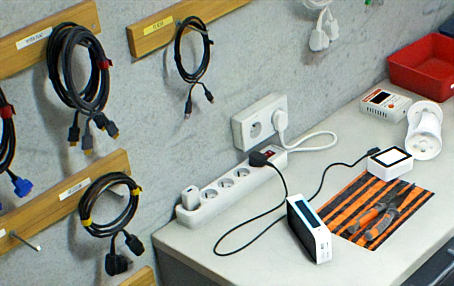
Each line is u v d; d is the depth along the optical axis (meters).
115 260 1.657
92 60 1.434
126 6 1.500
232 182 1.893
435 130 1.978
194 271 1.776
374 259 1.735
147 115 1.658
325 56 2.047
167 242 1.786
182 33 1.609
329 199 1.890
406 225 1.817
